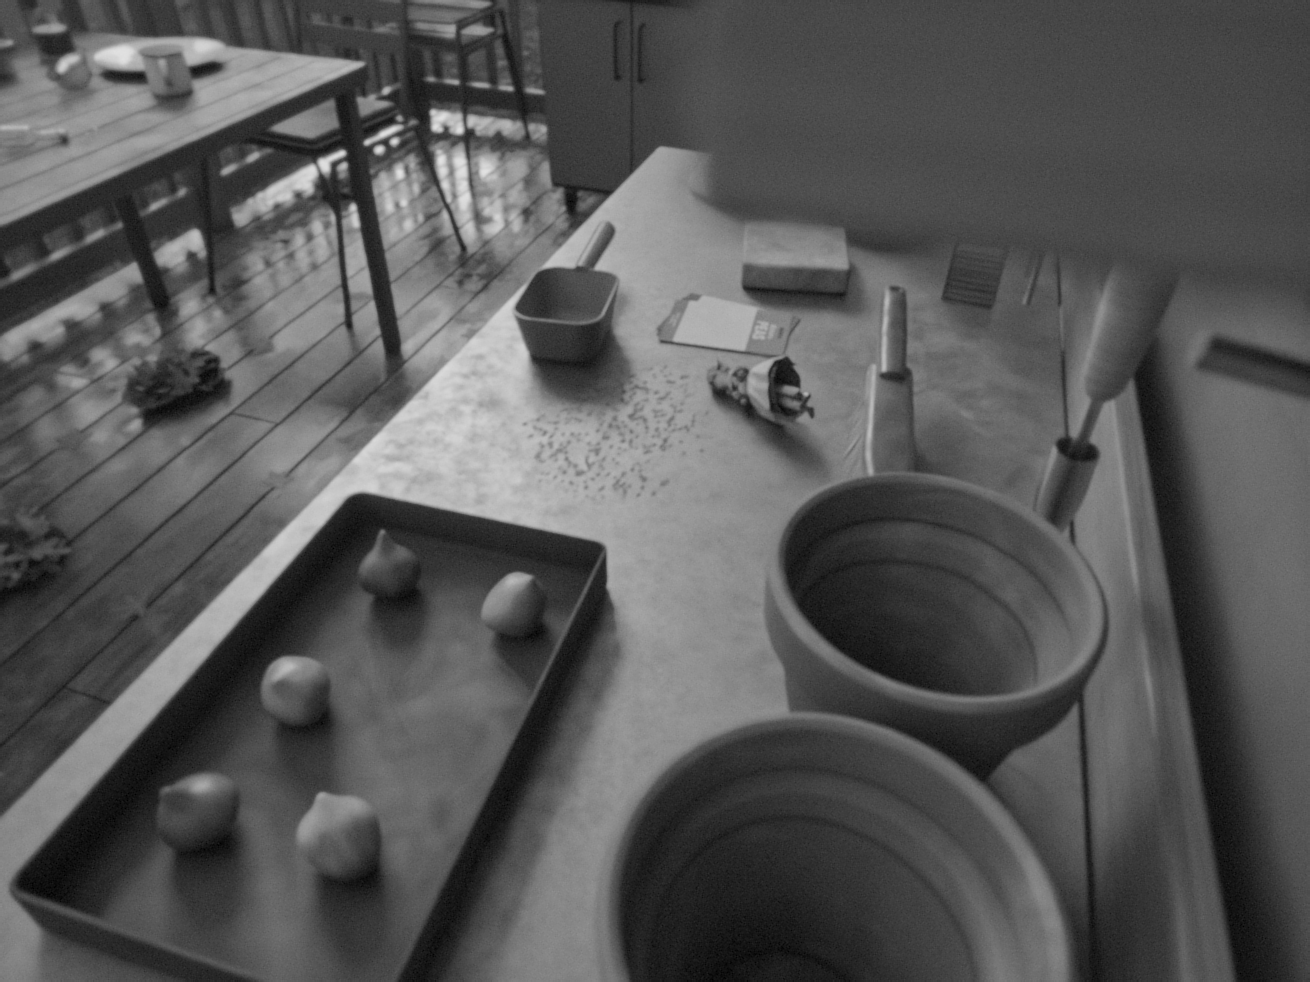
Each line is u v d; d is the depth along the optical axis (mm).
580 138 3050
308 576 587
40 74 1952
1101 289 761
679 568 618
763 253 947
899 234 51
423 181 3503
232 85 1911
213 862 446
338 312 2669
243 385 2353
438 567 610
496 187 3466
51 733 1511
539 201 3363
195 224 3119
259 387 2346
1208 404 626
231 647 524
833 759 359
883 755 349
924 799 347
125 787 462
